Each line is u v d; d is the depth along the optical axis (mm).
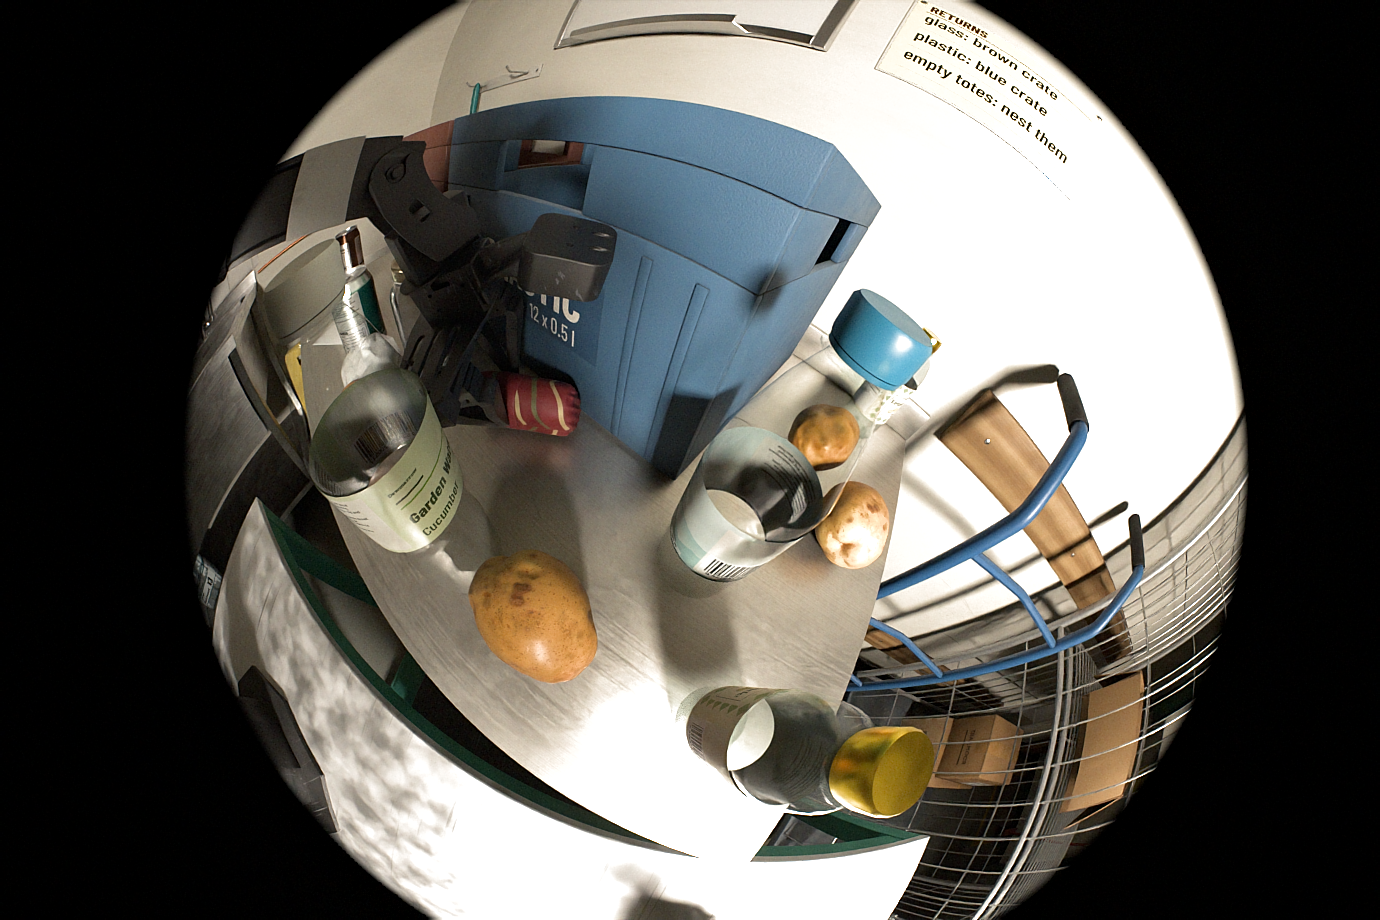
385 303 283
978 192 212
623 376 231
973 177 202
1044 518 385
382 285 298
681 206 131
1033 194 160
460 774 121
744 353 202
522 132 120
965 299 318
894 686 618
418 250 91
